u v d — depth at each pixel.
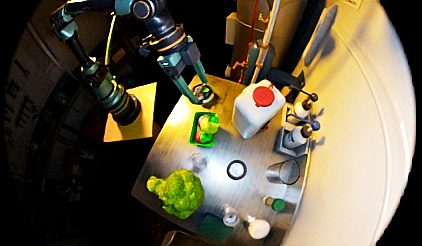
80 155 0.927
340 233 0.064
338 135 0.192
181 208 0.217
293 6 0.334
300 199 0.233
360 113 0.127
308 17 0.425
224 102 0.476
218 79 0.529
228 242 0.262
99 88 0.344
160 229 0.317
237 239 0.265
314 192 0.202
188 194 0.242
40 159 0.333
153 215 0.988
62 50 0.531
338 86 0.218
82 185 0.851
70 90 0.631
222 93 0.495
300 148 0.334
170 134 0.429
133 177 1.170
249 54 0.492
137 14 0.122
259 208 0.308
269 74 0.538
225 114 0.454
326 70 0.286
